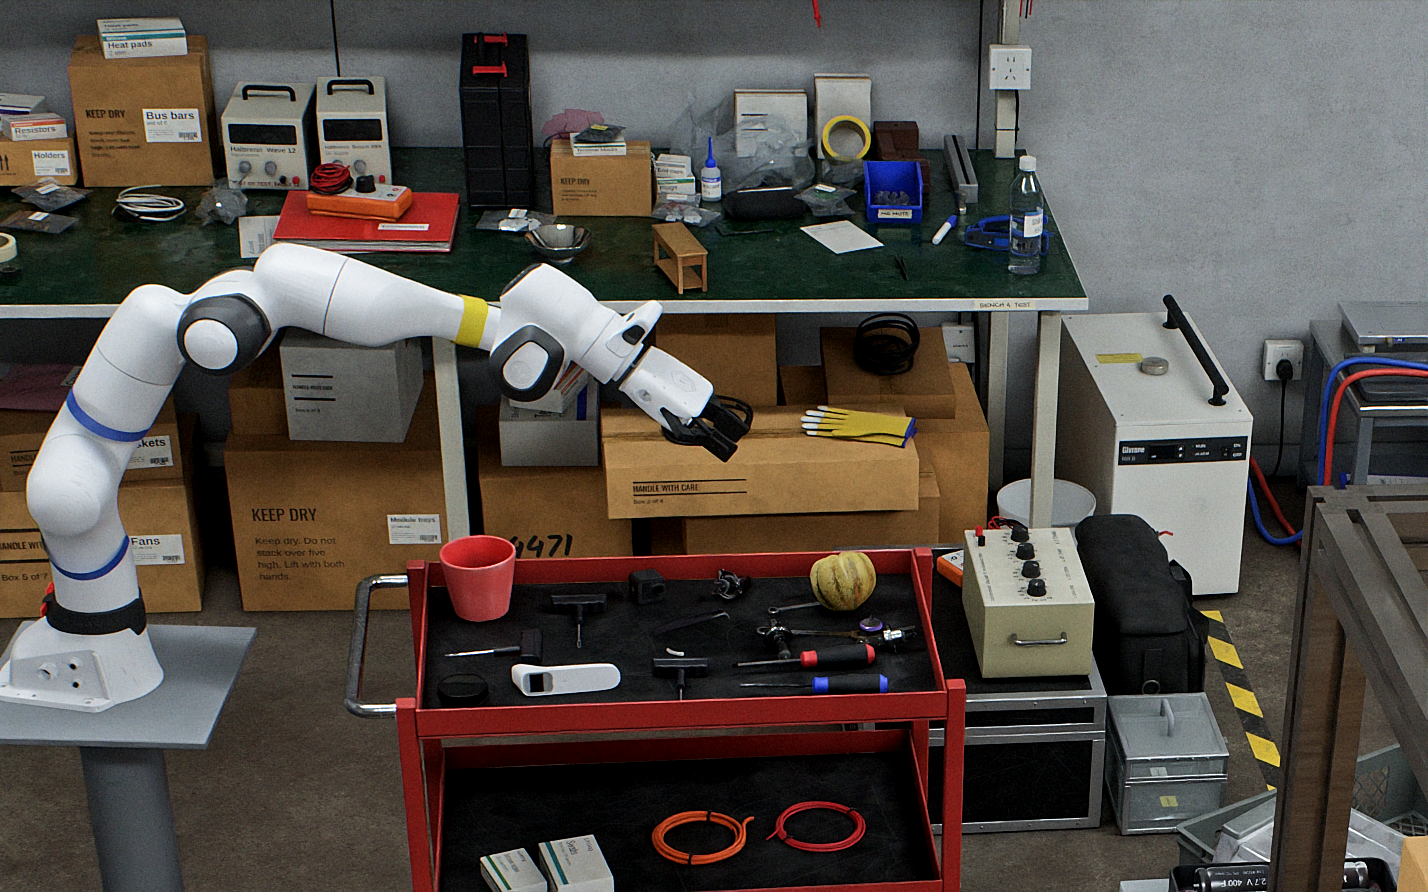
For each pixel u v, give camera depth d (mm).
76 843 5010
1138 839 5278
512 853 4142
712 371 5742
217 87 5702
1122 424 5805
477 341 3913
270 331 3758
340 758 5310
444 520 5713
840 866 4231
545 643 4087
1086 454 6104
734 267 5394
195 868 4972
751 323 5708
